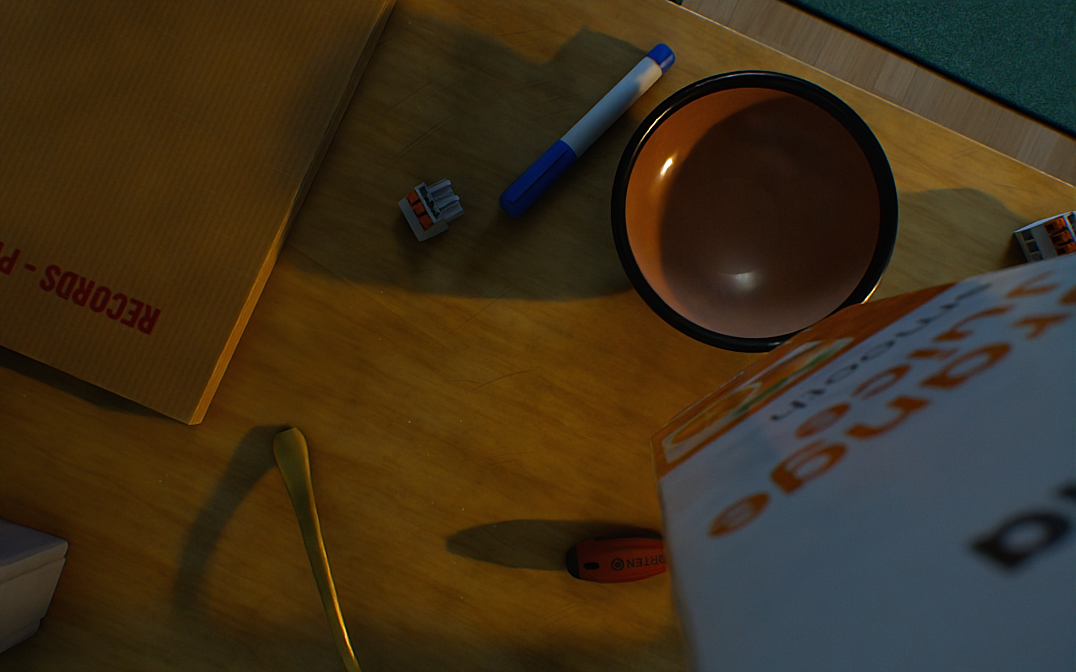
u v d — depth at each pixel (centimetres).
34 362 37.8
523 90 39.0
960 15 132.3
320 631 37.8
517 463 38.3
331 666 37.7
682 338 38.8
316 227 38.4
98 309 36.6
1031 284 8.4
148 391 36.5
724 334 33.0
